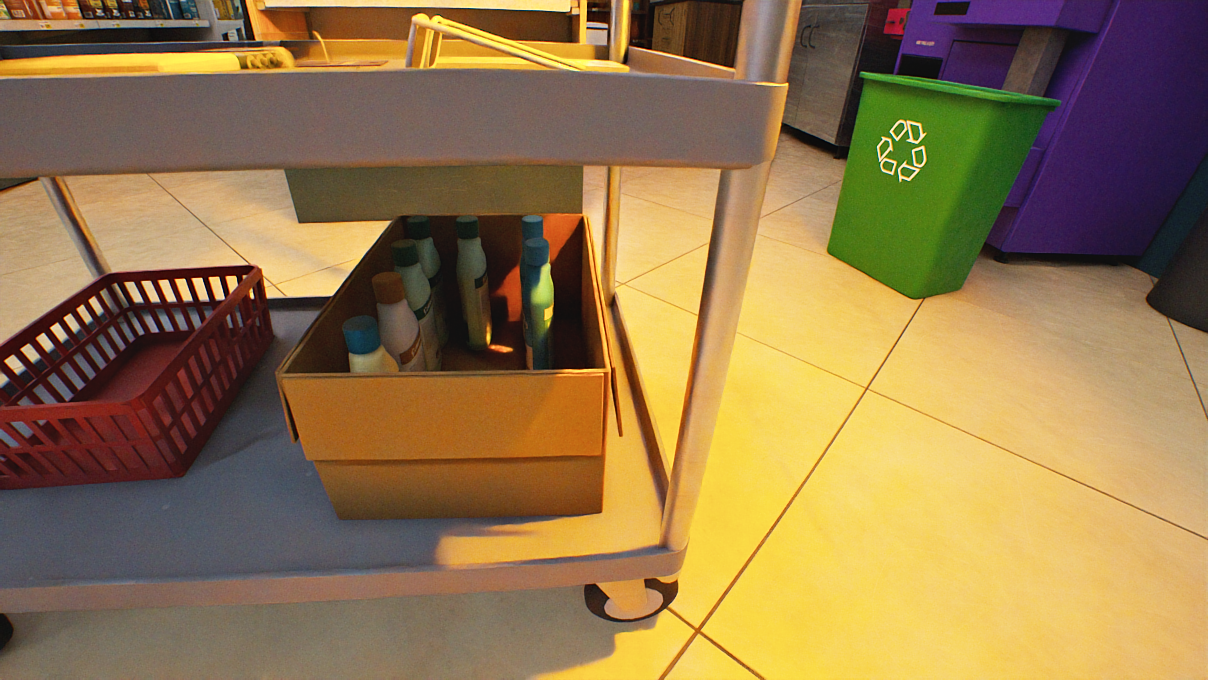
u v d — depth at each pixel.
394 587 0.398
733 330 0.298
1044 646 0.516
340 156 0.211
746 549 0.620
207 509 0.446
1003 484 0.723
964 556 0.615
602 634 0.522
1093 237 1.475
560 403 0.382
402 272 0.534
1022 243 1.453
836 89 2.549
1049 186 1.350
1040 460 0.769
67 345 0.627
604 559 0.410
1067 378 0.978
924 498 0.697
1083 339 1.126
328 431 0.373
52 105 0.182
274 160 0.208
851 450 0.776
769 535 0.639
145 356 0.635
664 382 0.904
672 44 5.187
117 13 2.275
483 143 0.217
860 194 1.309
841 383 0.926
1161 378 0.997
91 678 0.441
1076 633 0.528
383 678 0.469
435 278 0.621
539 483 0.442
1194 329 1.213
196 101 0.190
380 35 1.543
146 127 0.192
